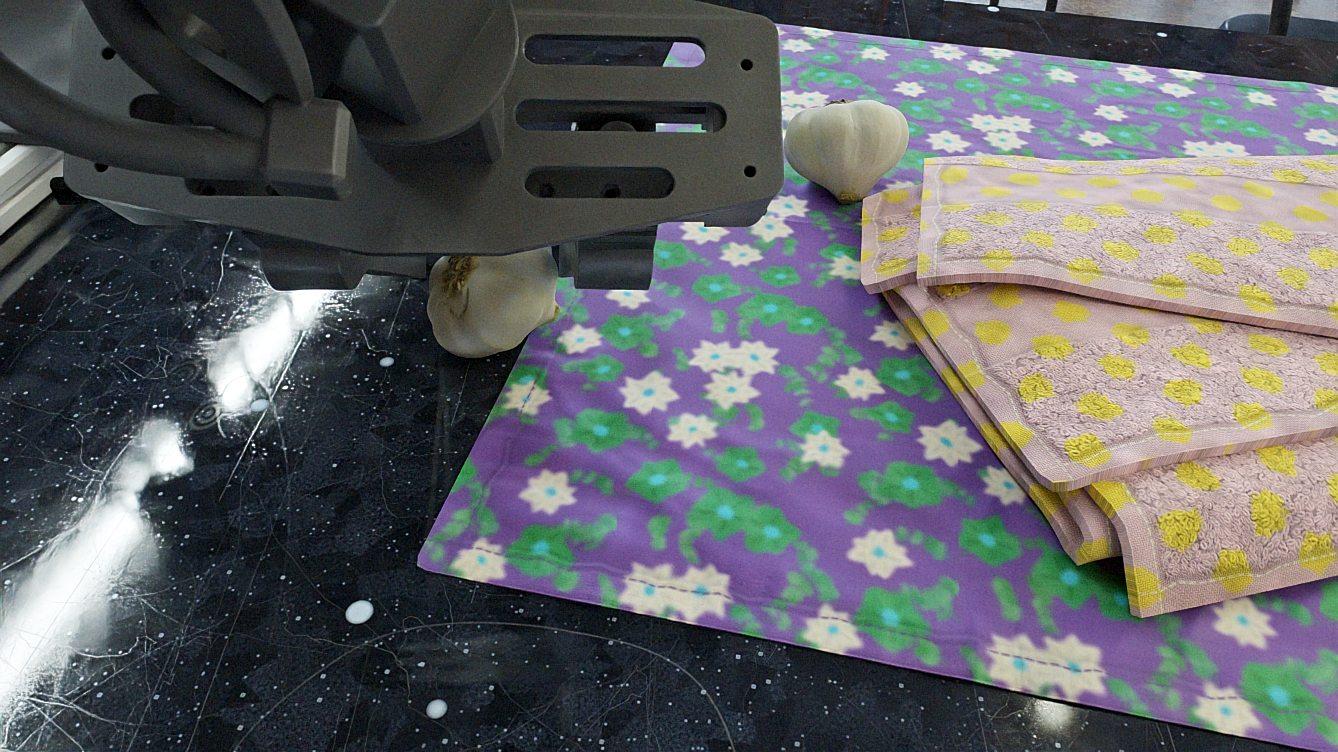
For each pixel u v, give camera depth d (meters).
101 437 0.279
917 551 0.255
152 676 0.224
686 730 0.217
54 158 0.374
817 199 0.380
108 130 0.121
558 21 0.205
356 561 0.249
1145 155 0.413
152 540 0.252
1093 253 0.302
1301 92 0.460
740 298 0.333
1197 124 0.435
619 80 0.204
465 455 0.277
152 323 0.317
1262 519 0.244
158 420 0.284
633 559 0.250
